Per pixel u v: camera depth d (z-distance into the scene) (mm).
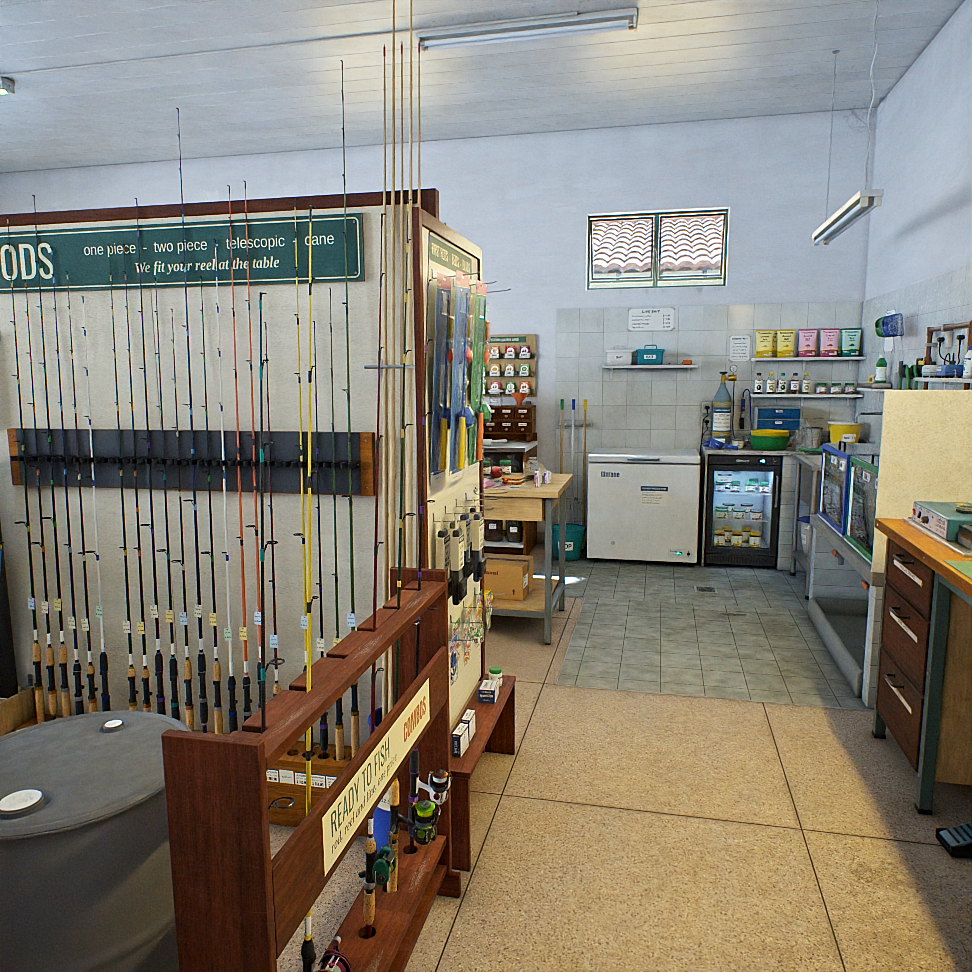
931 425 3145
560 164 6184
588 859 2344
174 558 2626
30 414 2666
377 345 2354
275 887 1148
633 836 2459
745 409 6143
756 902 2150
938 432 3143
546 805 2638
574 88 5219
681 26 4290
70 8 4033
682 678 3710
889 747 3027
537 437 6559
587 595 5096
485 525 6255
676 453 5857
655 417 6306
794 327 5973
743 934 2028
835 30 4353
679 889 2206
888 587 2954
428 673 1902
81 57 4657
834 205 5797
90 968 1336
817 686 3606
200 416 2523
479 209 6378
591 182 6153
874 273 5588
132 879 1374
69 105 5485
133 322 2525
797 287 5938
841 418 5998
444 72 4926
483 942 2006
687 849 2390
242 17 4148
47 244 2538
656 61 4773
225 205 2390
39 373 2633
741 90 5281
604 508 5856
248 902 1133
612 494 5826
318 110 5623
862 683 3460
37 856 1294
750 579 5460
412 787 2051
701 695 3514
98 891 1335
